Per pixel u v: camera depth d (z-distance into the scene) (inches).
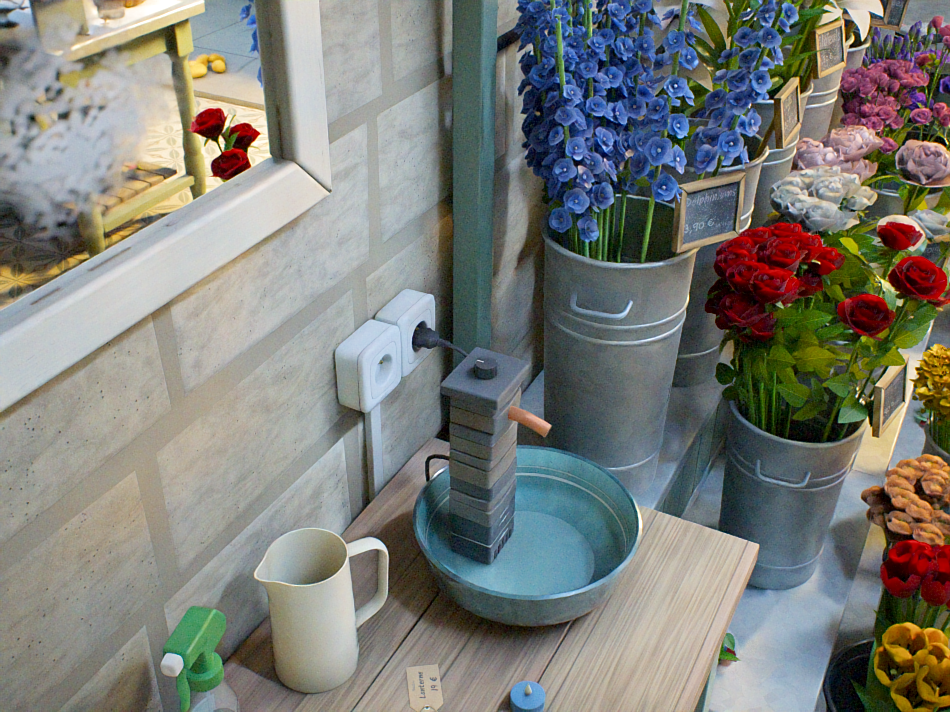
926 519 66.35
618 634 46.78
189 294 38.38
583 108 51.83
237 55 36.17
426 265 54.80
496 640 46.43
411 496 54.29
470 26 48.08
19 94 28.62
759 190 75.19
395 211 50.31
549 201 54.61
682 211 50.25
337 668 43.73
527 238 66.14
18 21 28.06
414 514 48.08
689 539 51.85
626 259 60.28
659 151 46.78
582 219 52.32
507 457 47.13
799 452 61.34
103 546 37.77
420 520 48.29
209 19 34.49
